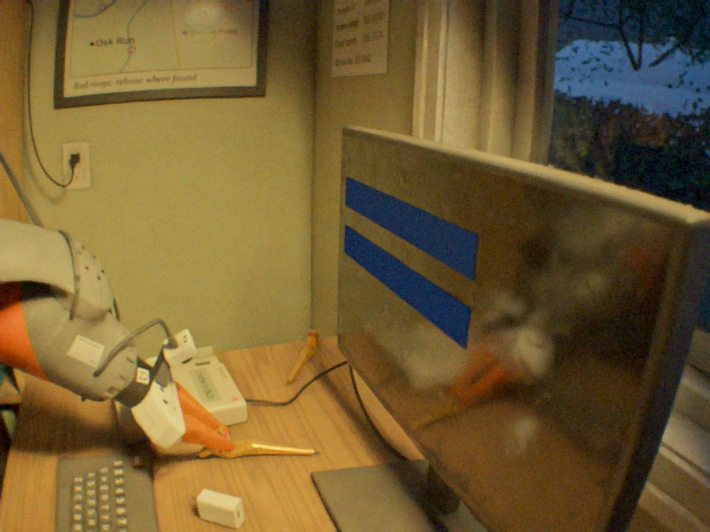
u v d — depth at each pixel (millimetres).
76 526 522
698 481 403
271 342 1503
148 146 1213
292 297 1487
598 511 331
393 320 620
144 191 1242
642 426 299
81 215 1192
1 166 876
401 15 867
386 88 949
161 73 1157
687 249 263
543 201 368
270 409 851
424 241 534
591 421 338
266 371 967
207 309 1399
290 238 1433
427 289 537
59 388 840
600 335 328
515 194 397
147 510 580
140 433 722
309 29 1277
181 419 608
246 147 1312
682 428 474
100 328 538
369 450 763
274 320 1486
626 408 309
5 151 902
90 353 524
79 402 809
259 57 1234
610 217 312
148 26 1107
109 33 1072
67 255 481
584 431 345
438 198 502
